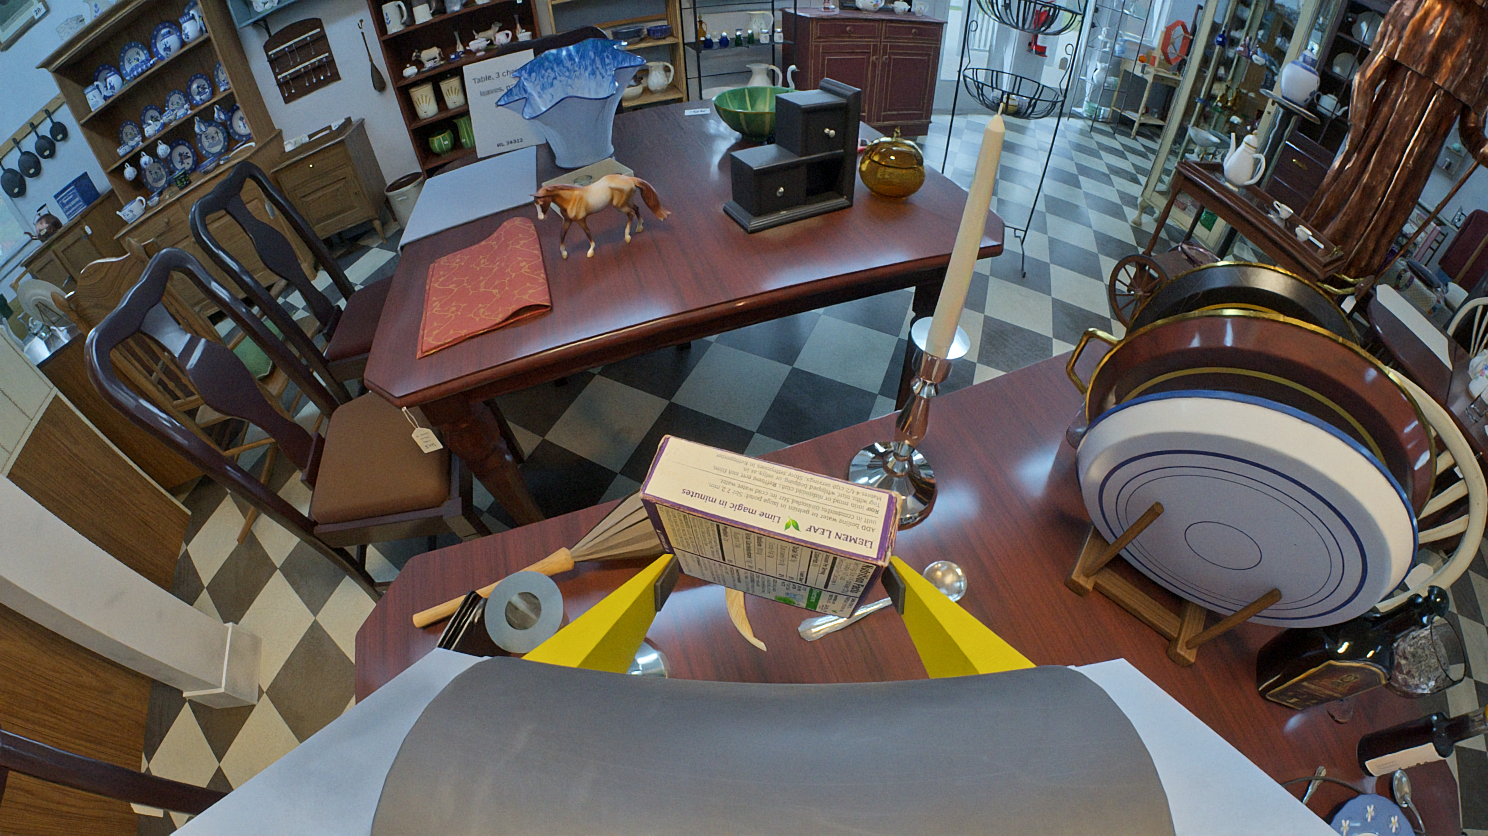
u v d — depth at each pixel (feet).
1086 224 7.956
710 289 2.520
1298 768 0.819
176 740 2.577
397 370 2.260
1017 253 7.171
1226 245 5.370
